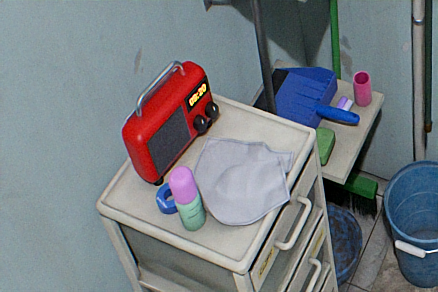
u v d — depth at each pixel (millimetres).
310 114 1728
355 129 1763
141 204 1309
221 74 1665
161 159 1297
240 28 1702
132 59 1347
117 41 1296
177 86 1303
